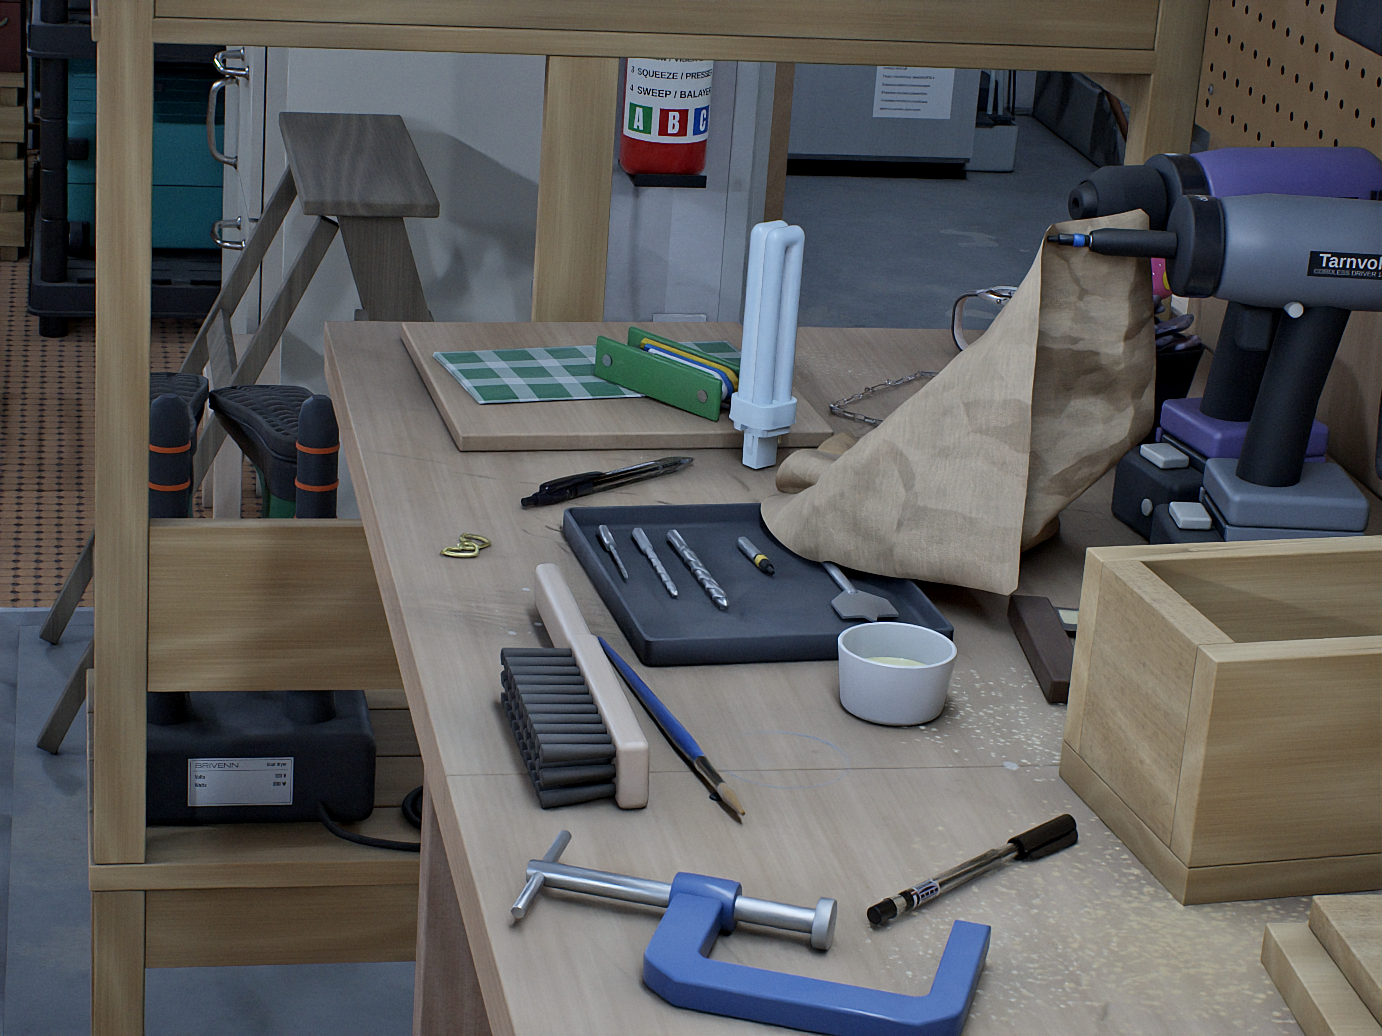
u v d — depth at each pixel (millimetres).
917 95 6454
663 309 3929
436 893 2218
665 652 1570
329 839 2343
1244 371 1786
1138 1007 1266
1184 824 1351
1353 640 1351
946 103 6472
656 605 1647
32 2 5074
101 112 2080
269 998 3029
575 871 1313
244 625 2232
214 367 3577
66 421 4629
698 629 1618
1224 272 1631
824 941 1285
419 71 3781
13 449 4492
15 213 5396
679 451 1903
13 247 5429
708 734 1498
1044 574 1743
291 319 3862
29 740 3558
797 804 1429
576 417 1914
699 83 3718
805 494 1724
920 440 1664
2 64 5369
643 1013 1232
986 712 1548
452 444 1885
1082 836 1418
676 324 2125
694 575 1693
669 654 1571
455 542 1724
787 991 1228
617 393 1961
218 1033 2958
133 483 2176
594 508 1748
